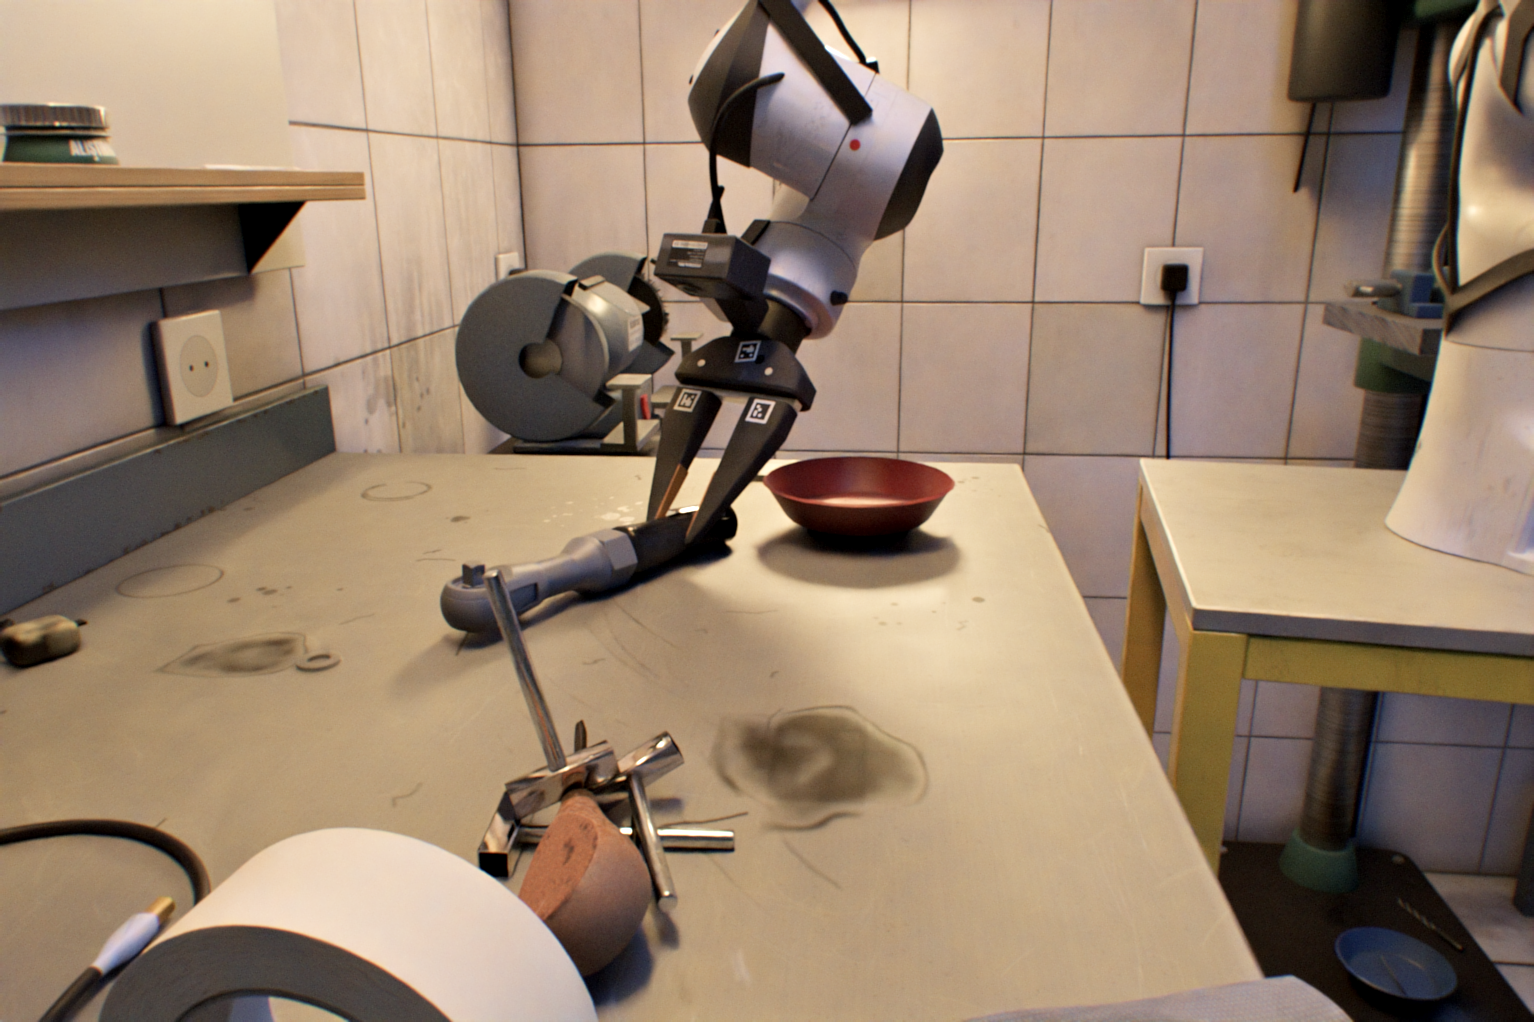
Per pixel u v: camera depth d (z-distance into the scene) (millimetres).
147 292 855
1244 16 1545
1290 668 671
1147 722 1063
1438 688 653
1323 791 1730
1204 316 1665
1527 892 1751
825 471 906
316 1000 232
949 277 1691
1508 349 728
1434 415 779
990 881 425
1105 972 376
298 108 1069
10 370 722
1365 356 1555
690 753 523
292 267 1003
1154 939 392
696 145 1678
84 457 791
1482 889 1831
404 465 1070
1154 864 435
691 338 1566
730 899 416
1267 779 1864
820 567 775
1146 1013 343
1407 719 1807
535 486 991
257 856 269
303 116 1079
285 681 604
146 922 393
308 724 556
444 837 458
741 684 595
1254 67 1562
